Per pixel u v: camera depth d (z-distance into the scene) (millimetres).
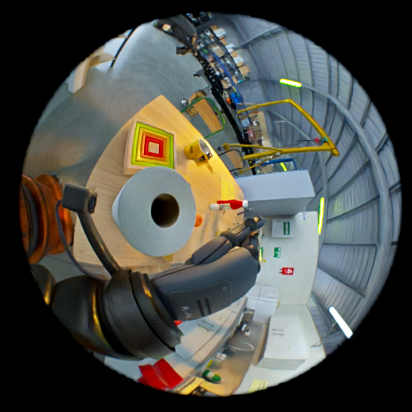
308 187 950
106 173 173
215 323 663
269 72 1956
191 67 1396
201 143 443
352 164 801
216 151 2356
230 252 68
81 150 306
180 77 1128
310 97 1335
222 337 433
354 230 721
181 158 424
